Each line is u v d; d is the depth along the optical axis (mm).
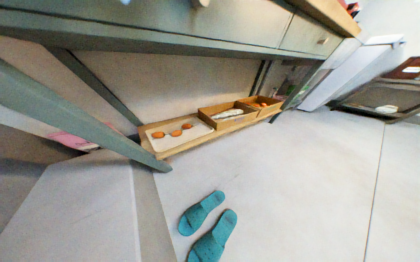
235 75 769
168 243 323
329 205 444
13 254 217
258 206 436
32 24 99
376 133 928
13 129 380
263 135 869
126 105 530
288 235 364
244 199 457
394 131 963
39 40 164
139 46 206
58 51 289
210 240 313
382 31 965
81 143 441
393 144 801
